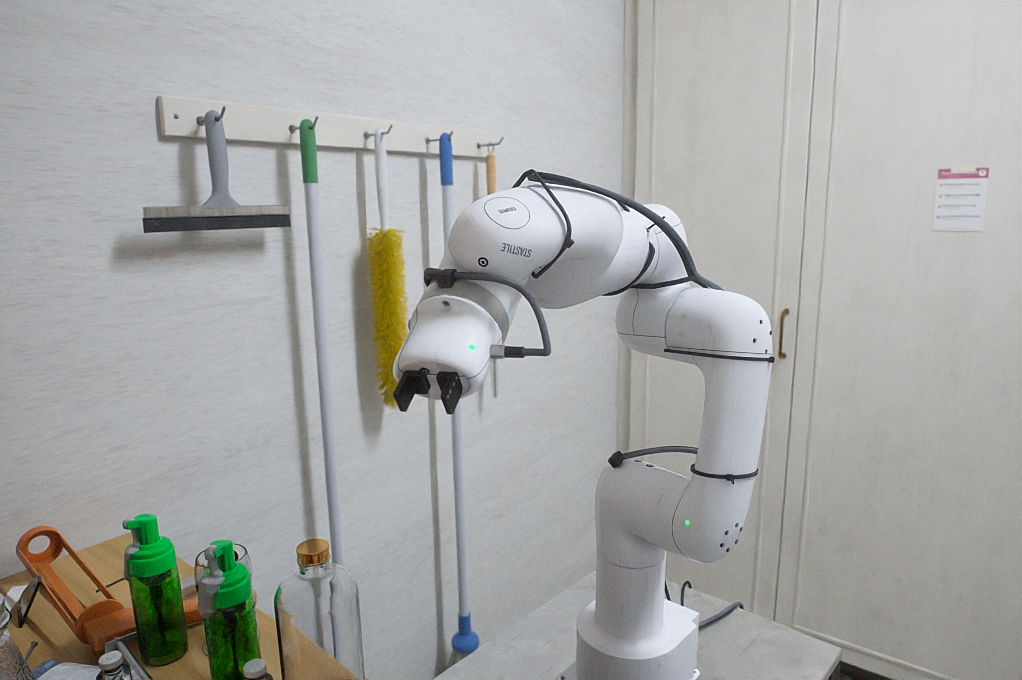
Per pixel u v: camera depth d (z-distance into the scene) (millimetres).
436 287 535
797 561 1986
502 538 1867
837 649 857
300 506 1317
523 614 1996
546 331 506
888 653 1864
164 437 1088
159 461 1085
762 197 1878
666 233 628
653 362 2175
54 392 953
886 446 1784
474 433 1718
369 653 1510
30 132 893
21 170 890
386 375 1370
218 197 1049
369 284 1341
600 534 756
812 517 1937
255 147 1156
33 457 940
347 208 1326
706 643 876
